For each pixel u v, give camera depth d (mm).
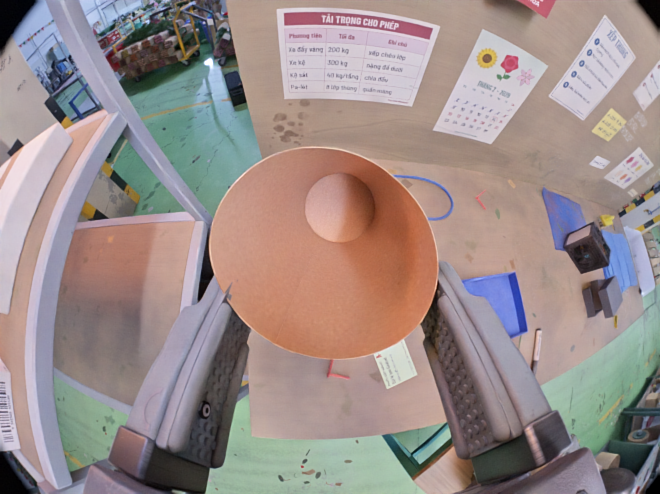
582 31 142
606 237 631
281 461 927
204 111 1864
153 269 459
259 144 569
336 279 132
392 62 358
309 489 864
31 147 114
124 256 462
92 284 421
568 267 565
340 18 272
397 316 86
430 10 240
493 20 223
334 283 128
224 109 1873
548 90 327
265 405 393
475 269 534
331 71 382
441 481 374
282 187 114
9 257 83
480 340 53
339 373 430
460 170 658
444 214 587
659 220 940
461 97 418
